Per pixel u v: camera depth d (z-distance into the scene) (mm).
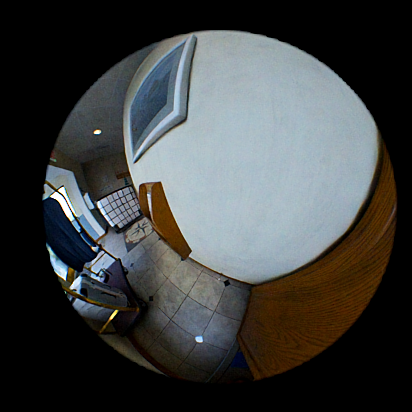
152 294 414
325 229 92
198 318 312
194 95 66
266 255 237
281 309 113
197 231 349
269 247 210
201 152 150
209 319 314
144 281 516
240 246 269
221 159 143
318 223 101
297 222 131
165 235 351
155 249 1034
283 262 219
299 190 103
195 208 262
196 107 87
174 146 165
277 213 148
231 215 209
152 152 215
